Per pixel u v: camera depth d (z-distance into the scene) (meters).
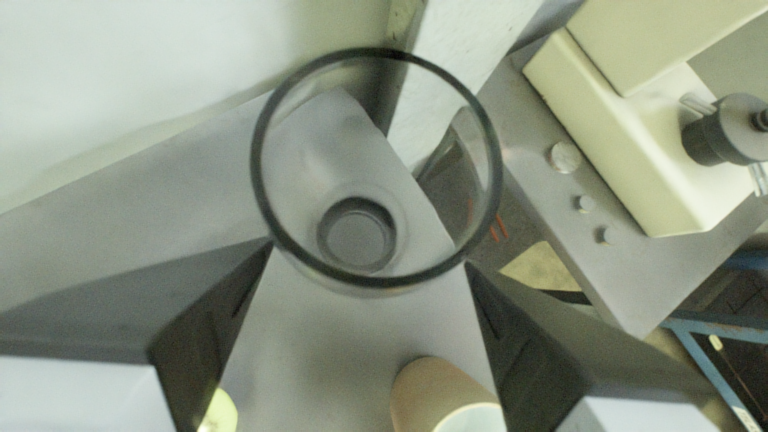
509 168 0.489
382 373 0.248
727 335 0.816
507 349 0.073
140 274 0.060
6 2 0.164
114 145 0.288
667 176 0.420
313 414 0.235
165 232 0.249
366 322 0.255
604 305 0.464
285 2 0.259
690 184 0.420
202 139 0.270
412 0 0.298
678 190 0.418
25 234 0.235
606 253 0.480
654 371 0.052
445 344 0.260
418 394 0.192
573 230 0.481
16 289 0.226
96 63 0.216
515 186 0.494
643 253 0.489
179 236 0.250
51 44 0.191
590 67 0.441
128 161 0.257
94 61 0.214
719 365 0.920
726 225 0.523
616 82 0.425
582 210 0.482
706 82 0.890
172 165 0.261
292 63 0.328
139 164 0.258
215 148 0.270
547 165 0.500
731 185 0.430
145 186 0.255
